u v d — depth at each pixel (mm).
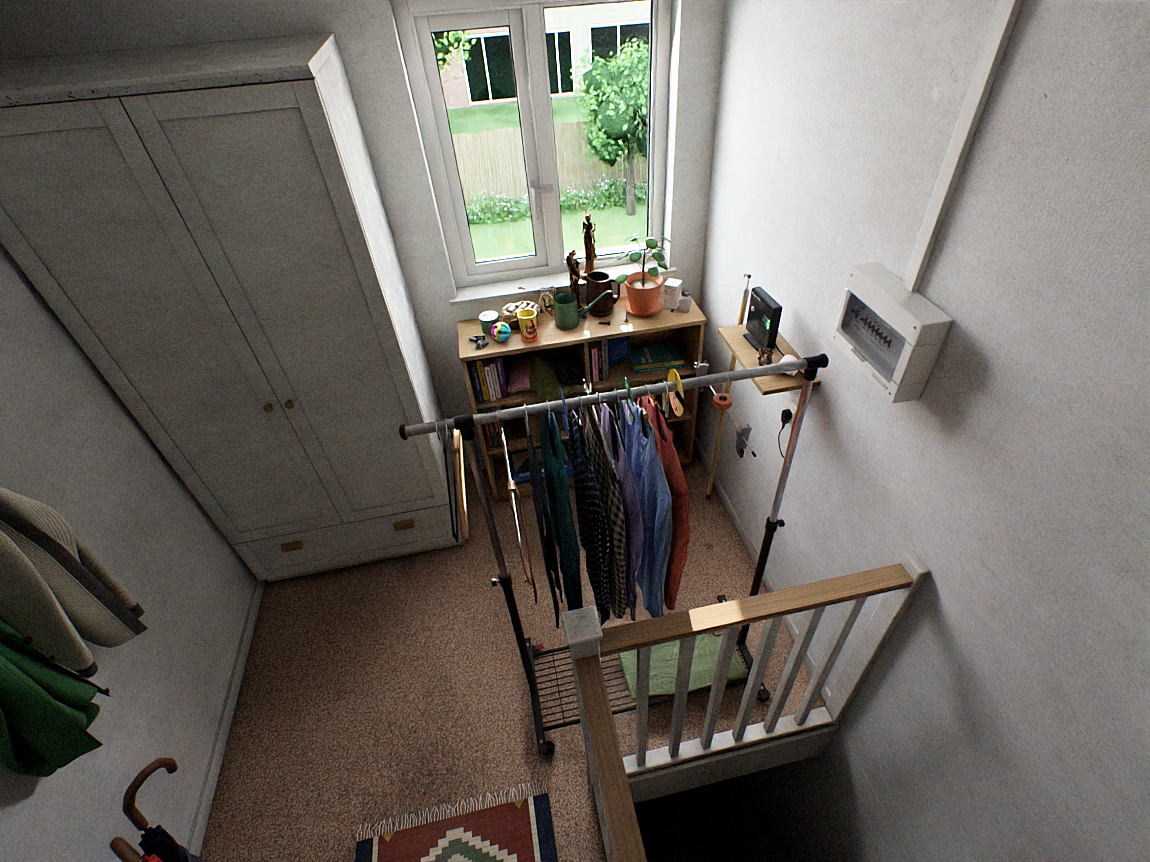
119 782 1711
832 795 2381
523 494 3117
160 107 1486
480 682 2390
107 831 1637
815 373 1438
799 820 2802
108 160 1541
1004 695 1353
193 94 1483
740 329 2146
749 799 3582
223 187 1639
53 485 1665
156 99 1474
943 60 1207
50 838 1461
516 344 2498
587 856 1933
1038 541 1186
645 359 2836
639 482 1615
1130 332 943
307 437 2246
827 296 1779
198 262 1748
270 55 1591
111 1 1746
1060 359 1070
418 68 2099
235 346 1945
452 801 2072
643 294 2528
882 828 2022
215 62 1545
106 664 1742
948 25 1180
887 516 1676
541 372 2678
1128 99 887
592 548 1542
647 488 1493
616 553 1462
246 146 1586
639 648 1484
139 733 1825
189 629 2170
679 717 1879
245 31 1856
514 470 3111
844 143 1570
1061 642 1175
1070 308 1034
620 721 2250
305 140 1606
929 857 1772
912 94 1305
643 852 1139
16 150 1487
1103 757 1127
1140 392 944
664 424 1465
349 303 1938
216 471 2268
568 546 1372
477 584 2742
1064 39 963
